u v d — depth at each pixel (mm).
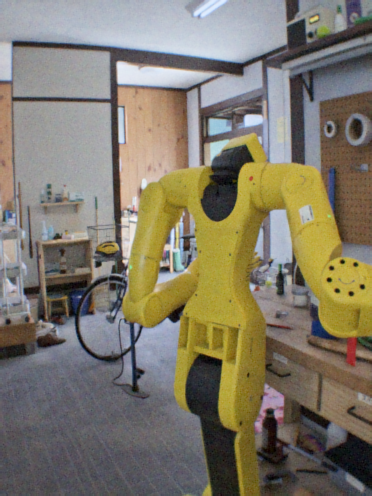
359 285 656
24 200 4976
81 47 5125
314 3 1884
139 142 7598
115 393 3134
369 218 1702
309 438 1978
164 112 7780
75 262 5336
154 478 2141
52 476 2140
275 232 5946
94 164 5353
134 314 1166
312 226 761
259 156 1045
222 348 1073
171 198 1163
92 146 5321
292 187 879
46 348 4073
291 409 2130
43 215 5099
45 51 4932
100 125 5347
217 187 1080
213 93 7129
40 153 5021
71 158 5207
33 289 5101
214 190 1080
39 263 5100
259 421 2626
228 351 1006
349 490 1522
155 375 3440
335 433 1759
